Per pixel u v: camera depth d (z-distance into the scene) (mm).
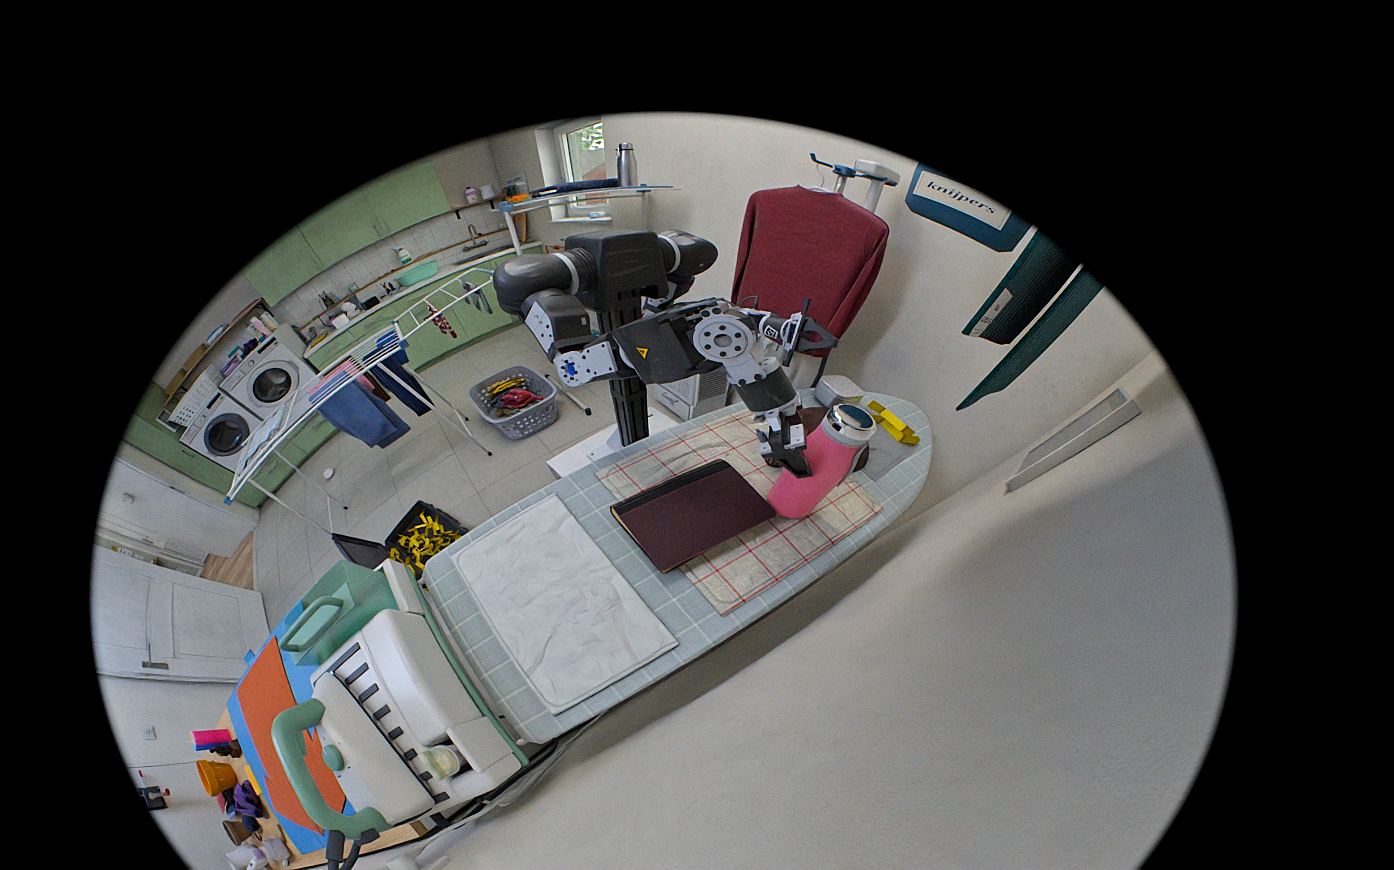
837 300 486
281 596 1357
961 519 450
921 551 478
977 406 542
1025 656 97
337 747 226
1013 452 538
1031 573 143
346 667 315
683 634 430
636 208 540
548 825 258
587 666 416
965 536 347
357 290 780
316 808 145
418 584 463
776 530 461
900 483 488
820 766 148
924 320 447
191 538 879
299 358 831
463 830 353
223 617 900
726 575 446
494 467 1512
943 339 456
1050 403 326
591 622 429
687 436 499
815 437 301
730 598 438
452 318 1441
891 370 695
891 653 226
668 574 447
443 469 1521
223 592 960
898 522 1189
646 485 477
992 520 304
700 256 297
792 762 171
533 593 438
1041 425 397
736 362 229
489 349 1815
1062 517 146
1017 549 187
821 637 432
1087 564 90
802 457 290
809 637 481
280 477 1482
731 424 507
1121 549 65
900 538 829
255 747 344
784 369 1058
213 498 937
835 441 279
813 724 205
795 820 114
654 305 472
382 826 200
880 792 98
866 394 545
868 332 631
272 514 1522
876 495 480
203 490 807
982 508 393
